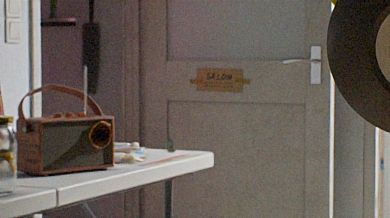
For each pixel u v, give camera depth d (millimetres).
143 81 4121
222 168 3941
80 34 4330
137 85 4120
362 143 3818
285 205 3825
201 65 3944
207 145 3966
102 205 4329
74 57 4350
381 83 422
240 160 3902
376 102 430
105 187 2229
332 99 3722
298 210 3801
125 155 2626
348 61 433
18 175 2268
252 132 3872
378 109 433
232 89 3883
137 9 4101
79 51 4337
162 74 4028
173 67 4003
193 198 4007
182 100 3992
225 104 3920
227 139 3924
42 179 2192
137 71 4117
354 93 439
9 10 3145
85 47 4232
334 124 3862
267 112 3839
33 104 3280
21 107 2269
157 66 4036
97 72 4247
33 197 1955
